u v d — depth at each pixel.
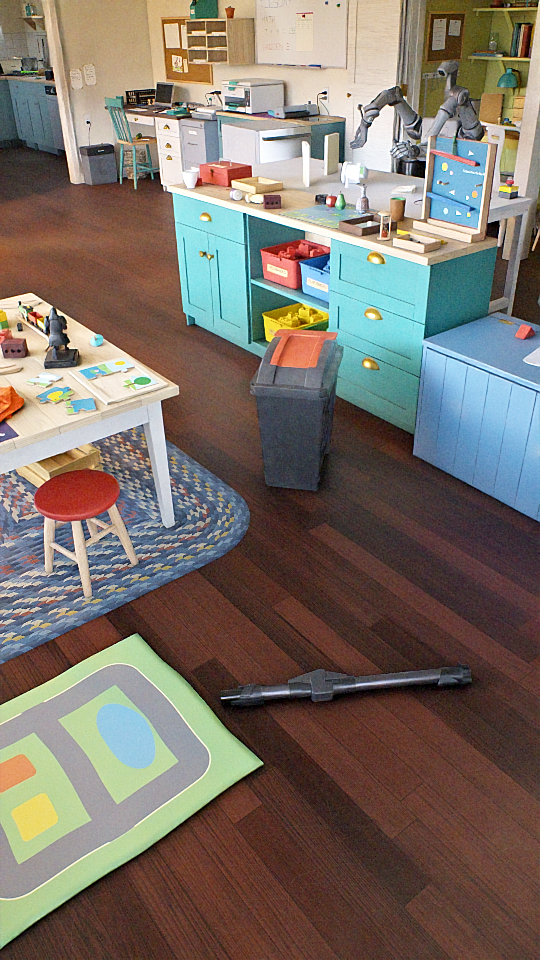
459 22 5.370
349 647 2.049
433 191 2.858
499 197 3.588
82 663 2.005
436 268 2.606
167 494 2.465
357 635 2.088
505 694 1.895
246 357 3.783
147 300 4.575
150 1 7.457
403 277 2.715
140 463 2.903
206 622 2.146
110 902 1.466
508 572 2.305
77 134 7.674
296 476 2.695
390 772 1.709
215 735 1.796
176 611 2.188
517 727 1.807
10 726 1.830
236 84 6.147
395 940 1.394
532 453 2.443
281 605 2.200
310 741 1.787
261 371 2.506
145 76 7.852
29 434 2.003
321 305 3.195
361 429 3.110
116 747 1.776
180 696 1.901
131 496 2.706
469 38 5.512
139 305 4.499
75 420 2.068
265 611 2.180
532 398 2.363
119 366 2.353
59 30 7.127
